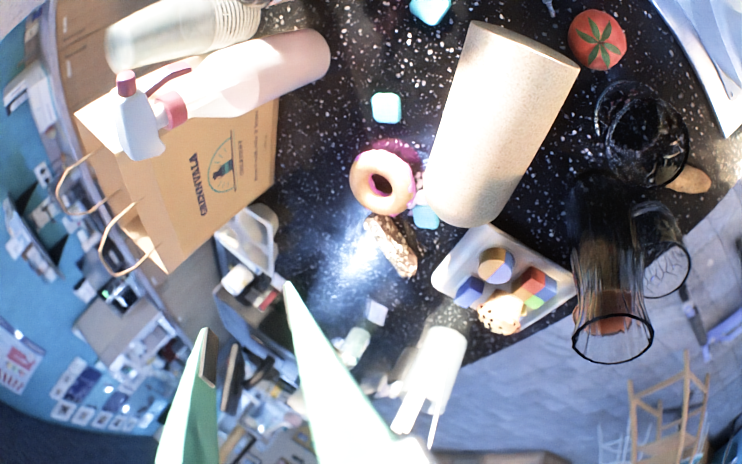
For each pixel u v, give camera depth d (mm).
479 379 2225
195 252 2642
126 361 2226
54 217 1473
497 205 292
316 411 71
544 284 381
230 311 1013
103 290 1749
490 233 392
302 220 615
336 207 539
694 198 219
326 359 87
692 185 200
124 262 1922
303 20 333
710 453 970
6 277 1090
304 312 112
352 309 756
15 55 495
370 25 304
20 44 484
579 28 181
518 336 521
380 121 378
